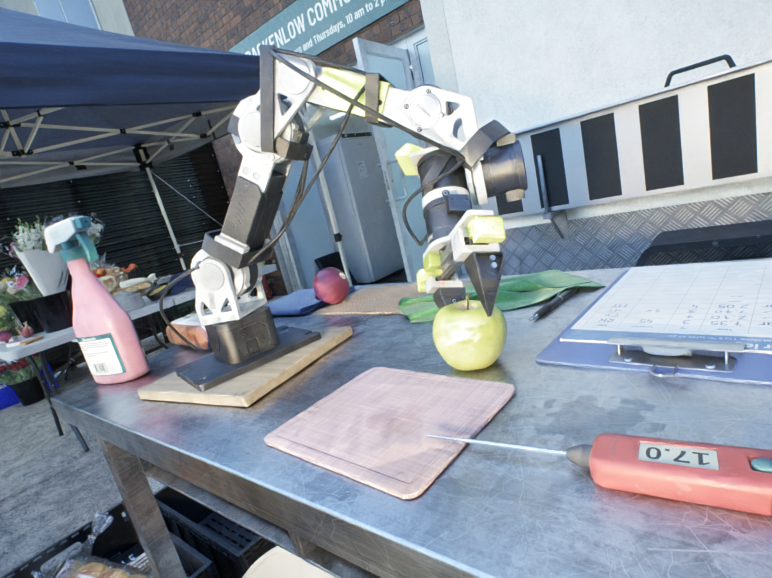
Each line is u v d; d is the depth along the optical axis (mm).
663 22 1595
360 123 9157
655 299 521
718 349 359
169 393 576
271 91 493
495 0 1901
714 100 1475
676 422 308
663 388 352
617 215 1875
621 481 255
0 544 1988
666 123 1570
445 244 484
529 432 336
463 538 253
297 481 344
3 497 2415
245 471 376
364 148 5657
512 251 2213
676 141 1570
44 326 2756
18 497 2373
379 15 4140
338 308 860
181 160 6045
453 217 481
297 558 971
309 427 416
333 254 5398
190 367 632
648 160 1637
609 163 1716
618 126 1660
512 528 252
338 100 491
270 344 626
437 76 2160
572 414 345
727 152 1497
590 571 216
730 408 310
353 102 399
